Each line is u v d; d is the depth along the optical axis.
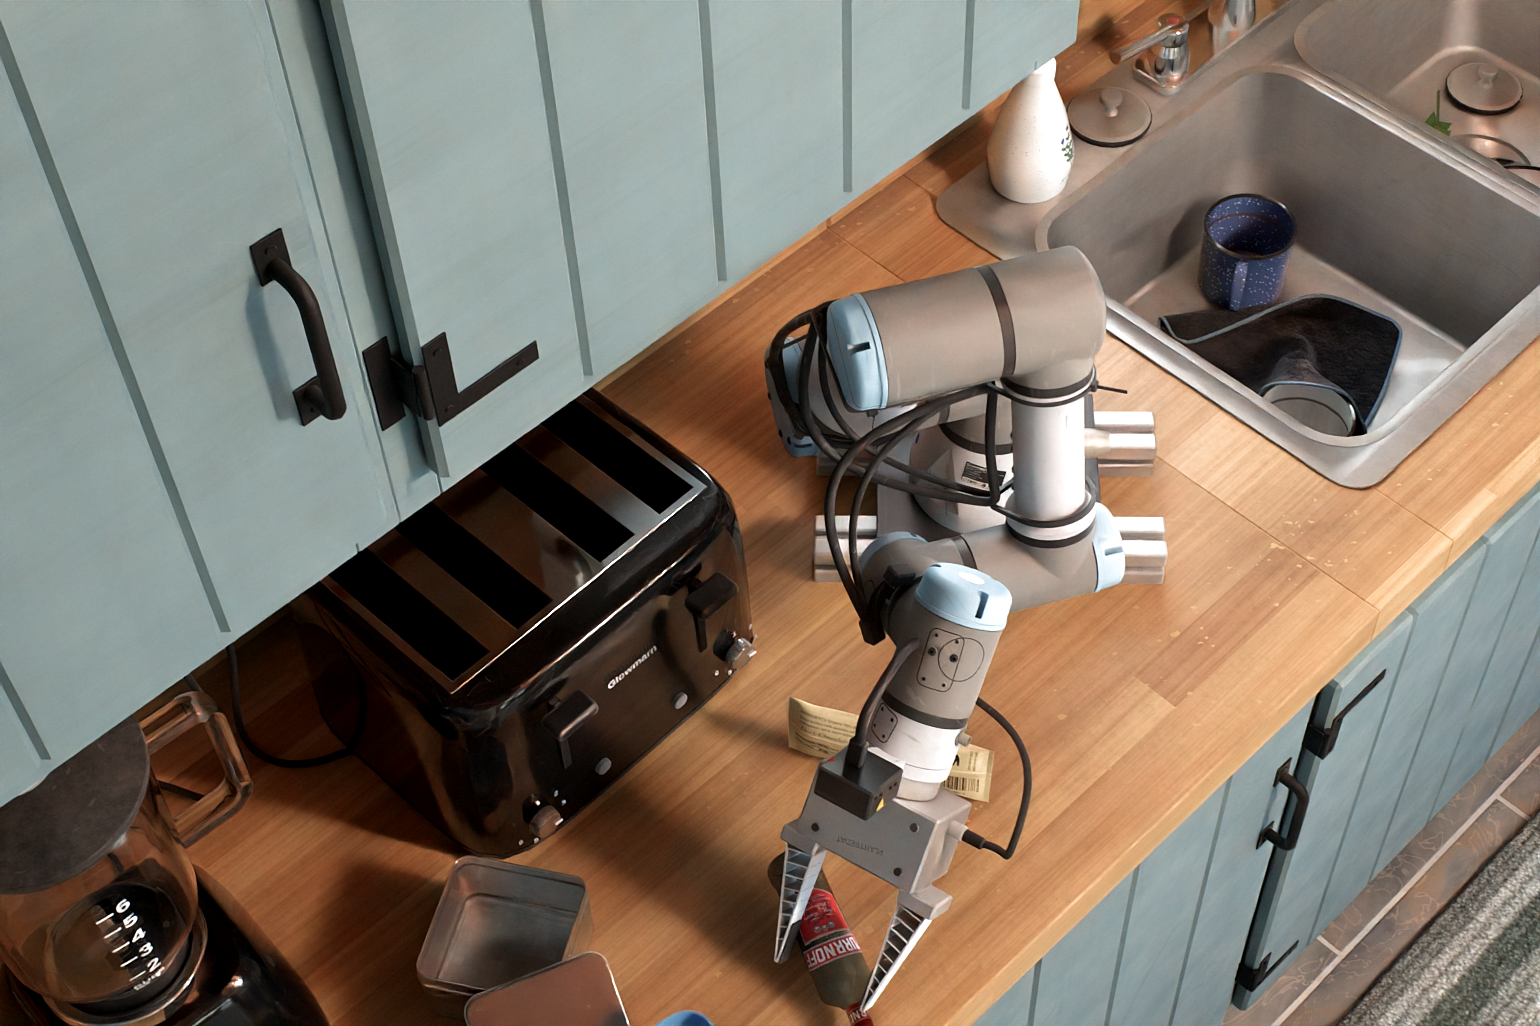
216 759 1.752
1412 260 2.220
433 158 1.176
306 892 1.677
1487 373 1.959
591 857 1.689
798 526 1.879
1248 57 2.225
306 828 1.711
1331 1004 2.586
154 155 1.038
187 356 1.128
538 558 1.625
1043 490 1.548
